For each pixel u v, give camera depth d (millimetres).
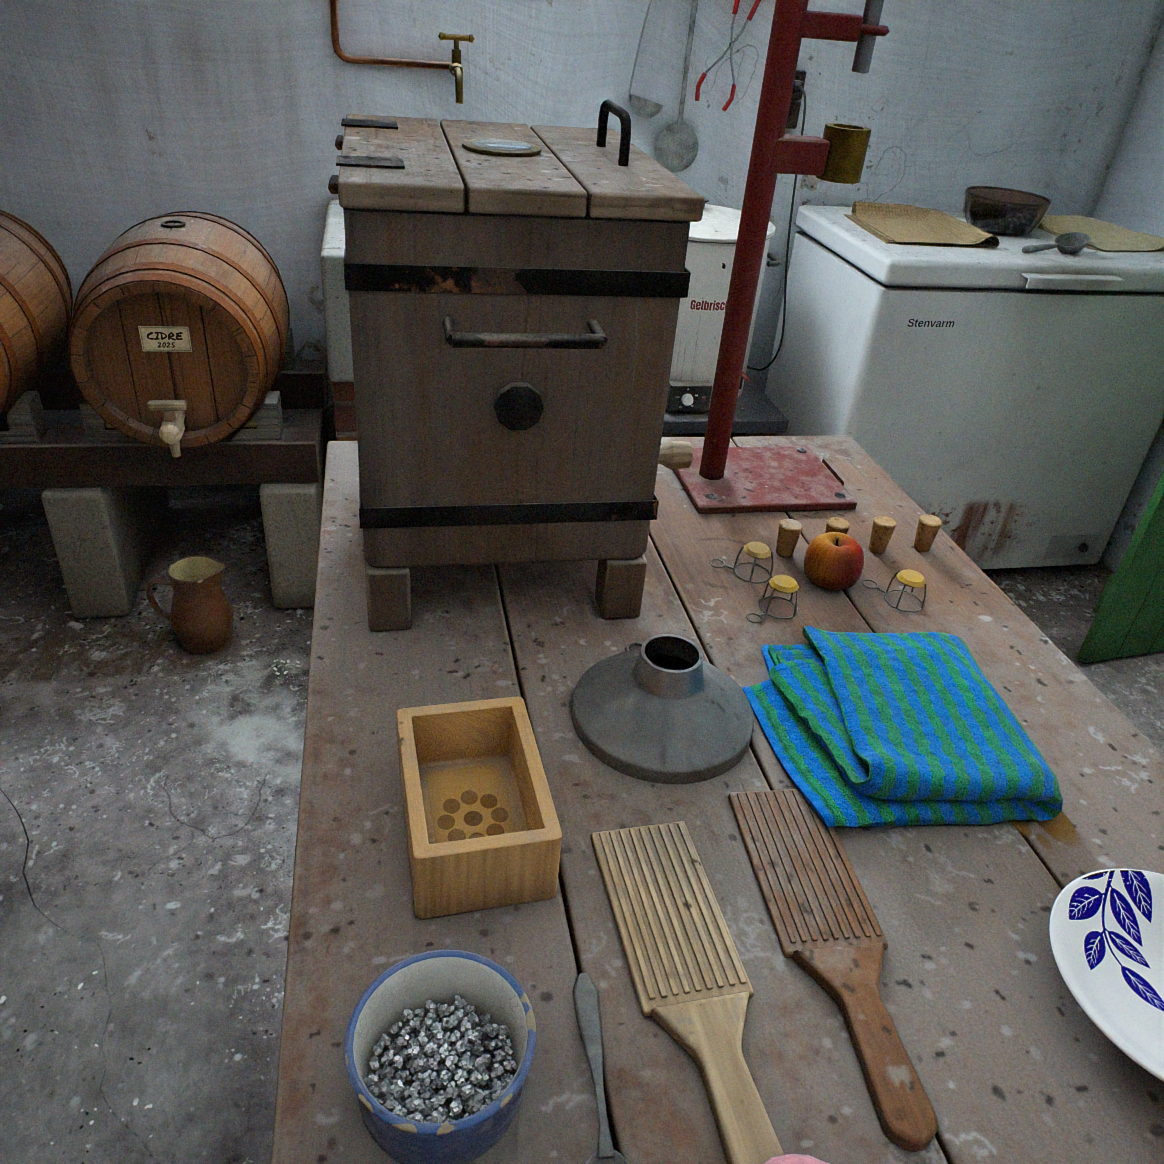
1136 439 2366
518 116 2225
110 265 1777
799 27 785
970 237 2147
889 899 578
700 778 647
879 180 2481
